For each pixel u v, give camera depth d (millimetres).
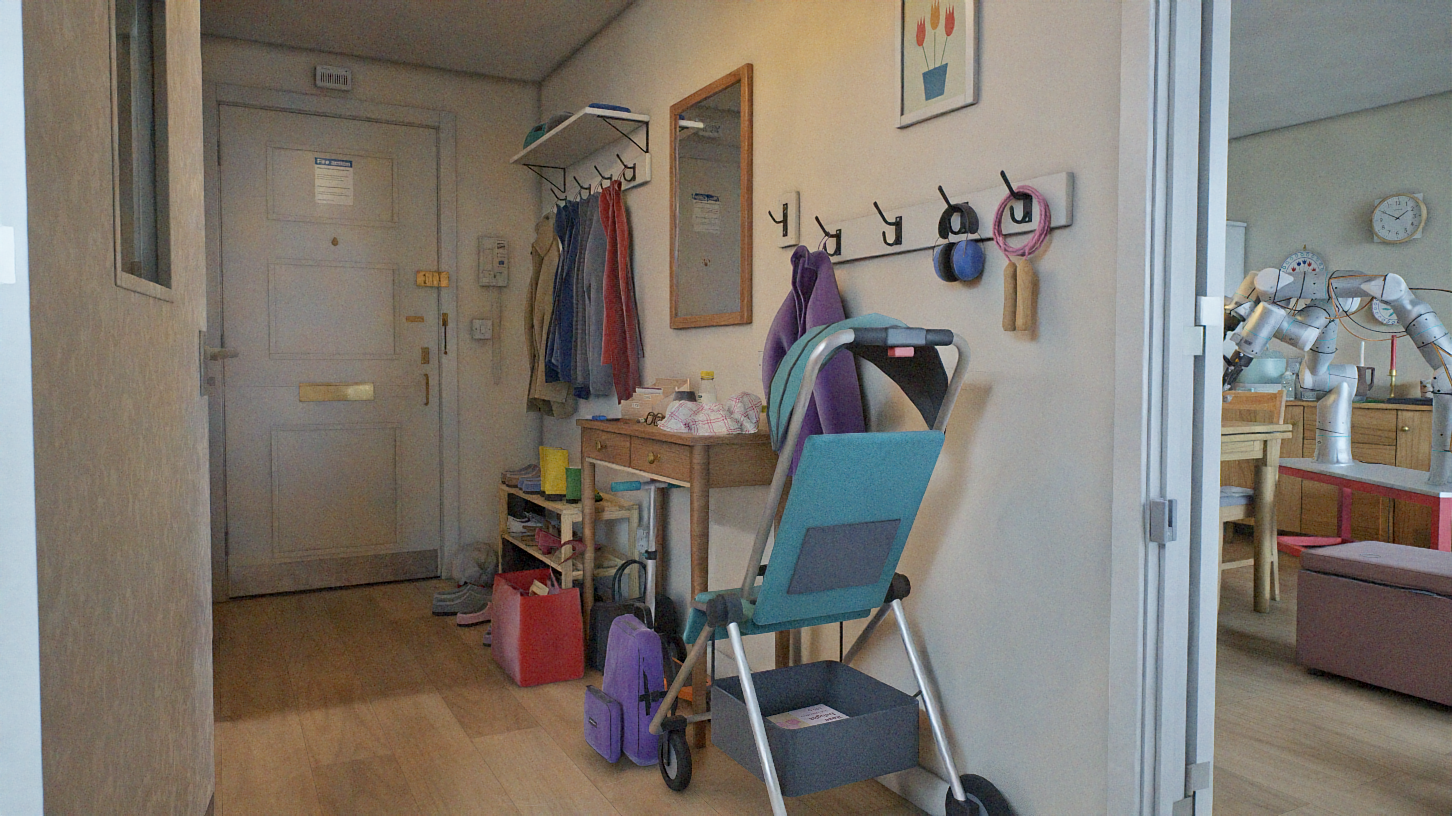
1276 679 2959
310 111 3985
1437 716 2650
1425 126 4646
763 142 2661
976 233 1899
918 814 2067
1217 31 1622
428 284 4219
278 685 2887
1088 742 1698
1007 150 1846
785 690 2117
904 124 2095
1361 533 4551
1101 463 1663
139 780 1181
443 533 4302
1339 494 4261
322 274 4039
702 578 2403
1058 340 1743
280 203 3954
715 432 2452
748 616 1901
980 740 1940
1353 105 4805
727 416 2486
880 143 2196
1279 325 3628
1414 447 4343
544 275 4015
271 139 3929
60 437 900
